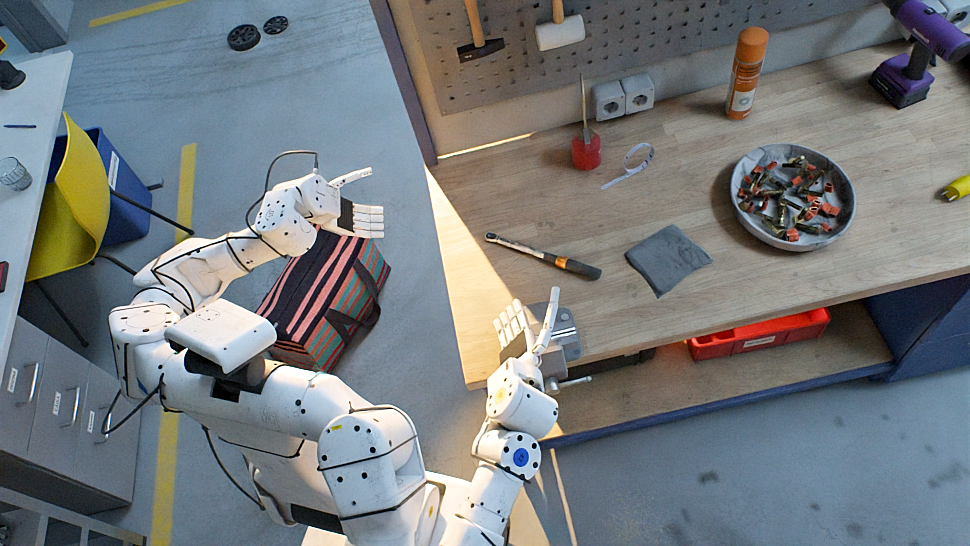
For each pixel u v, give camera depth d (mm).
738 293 1482
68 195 2220
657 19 1561
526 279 1590
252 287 2829
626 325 1487
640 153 1729
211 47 3737
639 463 2196
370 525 944
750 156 1621
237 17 3842
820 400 2205
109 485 2285
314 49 3580
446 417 2388
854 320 2087
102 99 3655
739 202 1586
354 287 2496
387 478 930
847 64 1767
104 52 3877
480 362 1499
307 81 3455
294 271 2436
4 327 1963
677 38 1617
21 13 3784
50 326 2900
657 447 2213
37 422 2030
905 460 2071
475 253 1653
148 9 4031
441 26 1473
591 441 2259
